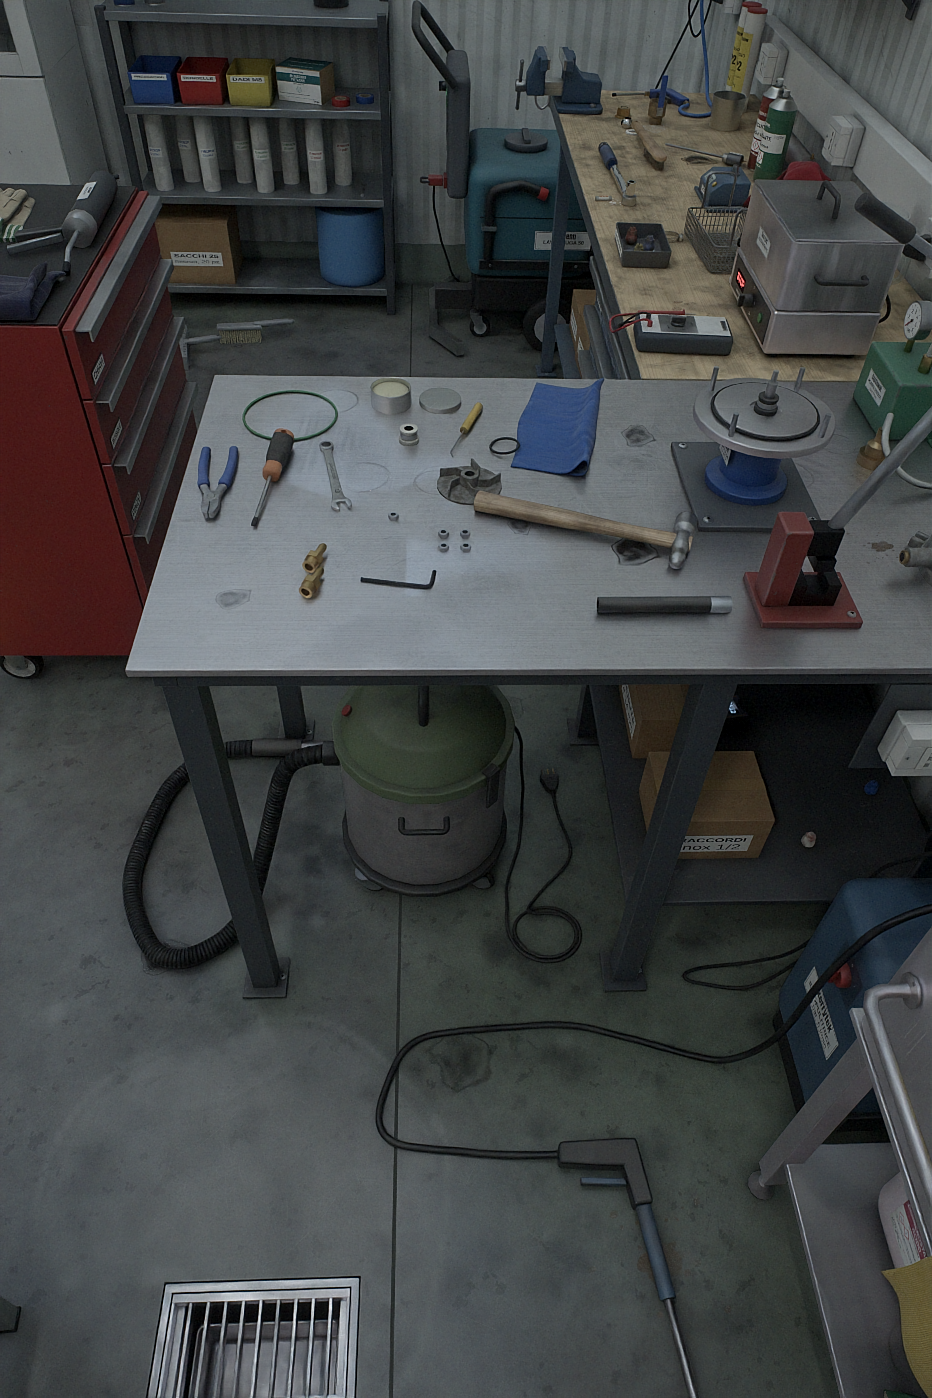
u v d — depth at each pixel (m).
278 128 3.336
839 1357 1.258
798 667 1.149
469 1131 1.608
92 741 2.168
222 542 1.280
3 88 2.935
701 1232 1.513
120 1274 1.448
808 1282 1.470
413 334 3.579
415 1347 1.396
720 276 1.921
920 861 1.395
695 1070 1.692
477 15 3.225
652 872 1.517
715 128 2.576
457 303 3.582
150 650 1.134
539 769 2.153
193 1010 1.739
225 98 3.204
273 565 1.250
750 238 1.734
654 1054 1.709
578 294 3.128
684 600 1.197
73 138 3.165
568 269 3.292
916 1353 0.851
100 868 1.939
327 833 2.015
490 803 1.698
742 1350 1.407
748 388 1.349
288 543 1.283
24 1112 1.606
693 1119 1.633
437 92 3.388
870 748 1.296
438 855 1.764
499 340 3.567
